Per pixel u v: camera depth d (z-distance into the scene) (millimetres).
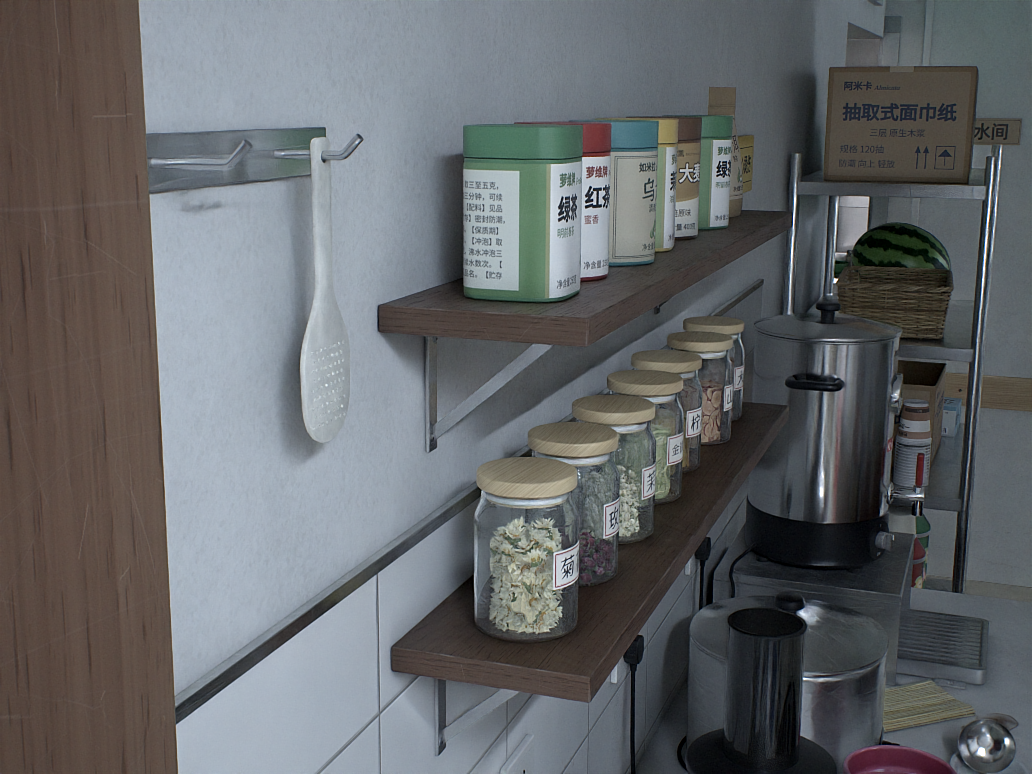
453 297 1075
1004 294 4791
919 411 2969
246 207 850
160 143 752
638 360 1582
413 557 1126
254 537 891
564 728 1595
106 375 257
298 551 950
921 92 2826
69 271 244
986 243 2785
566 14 1420
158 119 755
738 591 2304
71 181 243
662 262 1310
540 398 1438
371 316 1032
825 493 2270
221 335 834
